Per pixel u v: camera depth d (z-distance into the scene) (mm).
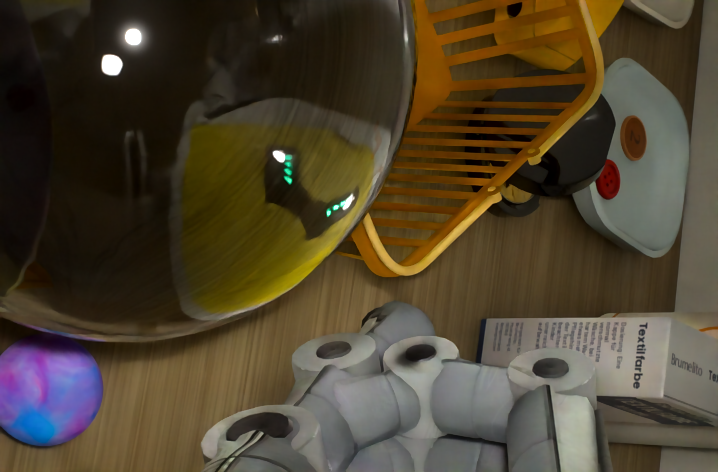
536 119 558
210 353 513
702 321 665
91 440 470
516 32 641
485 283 642
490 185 516
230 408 519
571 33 571
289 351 544
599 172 614
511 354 620
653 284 758
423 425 273
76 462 465
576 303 700
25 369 420
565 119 556
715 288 765
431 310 612
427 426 273
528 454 239
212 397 512
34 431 422
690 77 799
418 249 485
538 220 677
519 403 256
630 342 580
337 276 566
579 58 659
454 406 266
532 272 671
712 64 804
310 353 283
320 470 247
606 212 715
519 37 640
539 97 622
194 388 506
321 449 249
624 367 579
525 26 639
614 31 737
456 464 278
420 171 609
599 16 641
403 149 601
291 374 544
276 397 537
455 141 560
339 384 268
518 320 623
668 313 686
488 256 645
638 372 574
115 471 478
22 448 450
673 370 571
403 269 470
